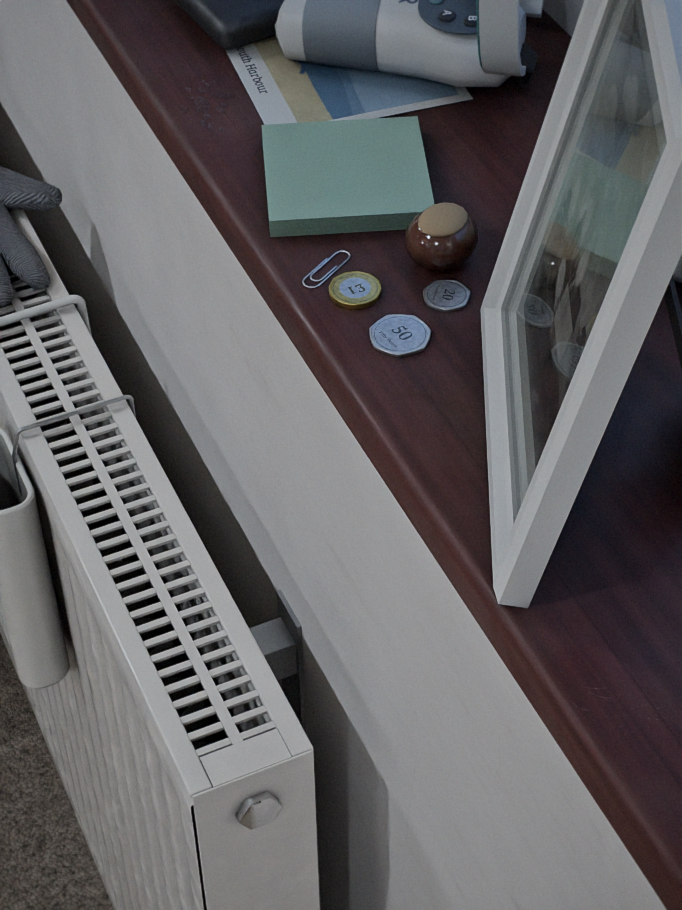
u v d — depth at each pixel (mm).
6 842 1733
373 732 969
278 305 775
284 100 871
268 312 904
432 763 881
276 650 1061
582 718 603
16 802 1766
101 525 1117
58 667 1180
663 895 572
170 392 1191
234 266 938
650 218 513
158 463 1062
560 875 752
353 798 1062
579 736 601
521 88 877
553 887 766
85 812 1478
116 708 1065
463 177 825
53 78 1229
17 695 1861
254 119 860
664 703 607
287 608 1058
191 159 841
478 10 799
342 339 744
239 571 1163
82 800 1506
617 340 544
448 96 872
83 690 1203
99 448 1076
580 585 645
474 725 798
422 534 687
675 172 499
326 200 798
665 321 750
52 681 1186
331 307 759
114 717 1115
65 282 1441
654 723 601
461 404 715
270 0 906
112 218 1191
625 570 650
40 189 1237
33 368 1204
